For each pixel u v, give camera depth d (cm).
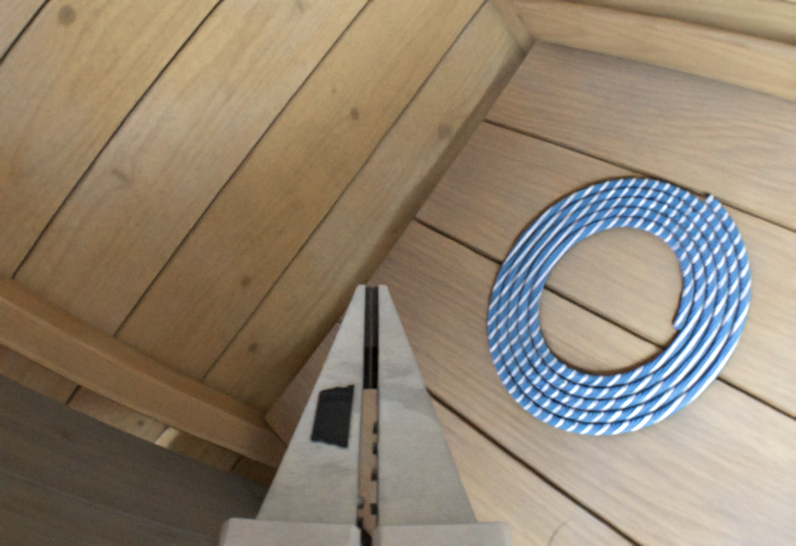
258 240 76.8
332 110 76.9
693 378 45.6
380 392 15.3
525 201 68.3
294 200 77.8
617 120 65.9
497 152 74.7
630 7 75.1
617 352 52.5
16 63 55.9
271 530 10.7
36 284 63.2
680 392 45.9
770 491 36.7
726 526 37.6
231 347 79.3
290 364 85.4
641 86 66.0
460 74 86.4
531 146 71.9
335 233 82.8
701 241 51.5
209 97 68.0
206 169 70.3
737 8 60.0
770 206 49.1
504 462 53.4
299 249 80.4
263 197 75.4
